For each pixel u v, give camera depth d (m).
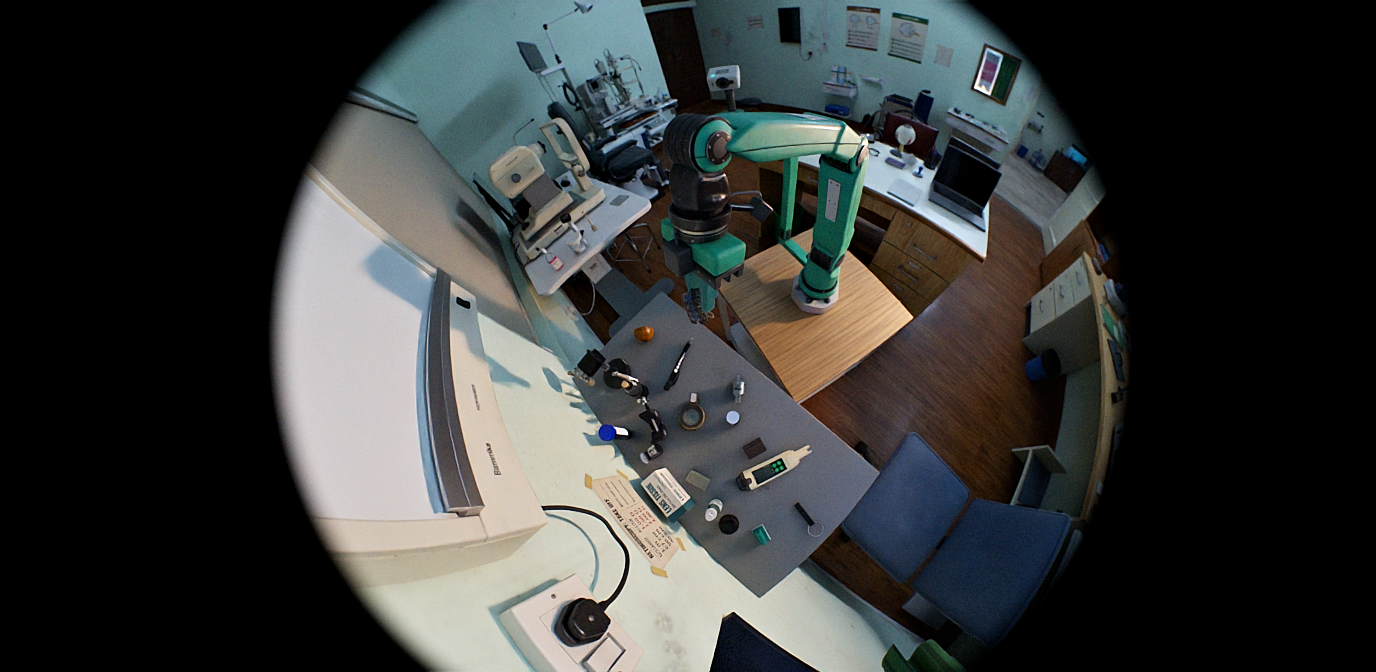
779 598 0.385
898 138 0.842
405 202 0.404
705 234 0.236
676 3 1.737
